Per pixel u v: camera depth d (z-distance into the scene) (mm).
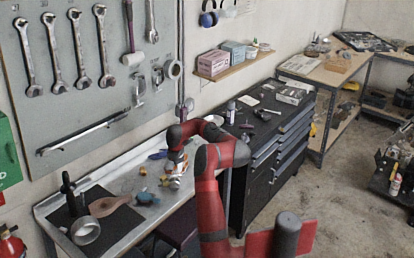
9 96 1350
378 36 4351
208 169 1253
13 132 1404
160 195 1737
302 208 2834
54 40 1373
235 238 2535
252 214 2478
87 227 1498
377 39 4083
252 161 2199
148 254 2381
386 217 2786
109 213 1603
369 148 3652
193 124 1687
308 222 1118
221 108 2558
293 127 2647
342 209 2844
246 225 2444
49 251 1654
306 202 2897
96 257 1402
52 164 1558
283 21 3136
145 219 1590
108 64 1613
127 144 1960
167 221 2132
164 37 1904
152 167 1929
